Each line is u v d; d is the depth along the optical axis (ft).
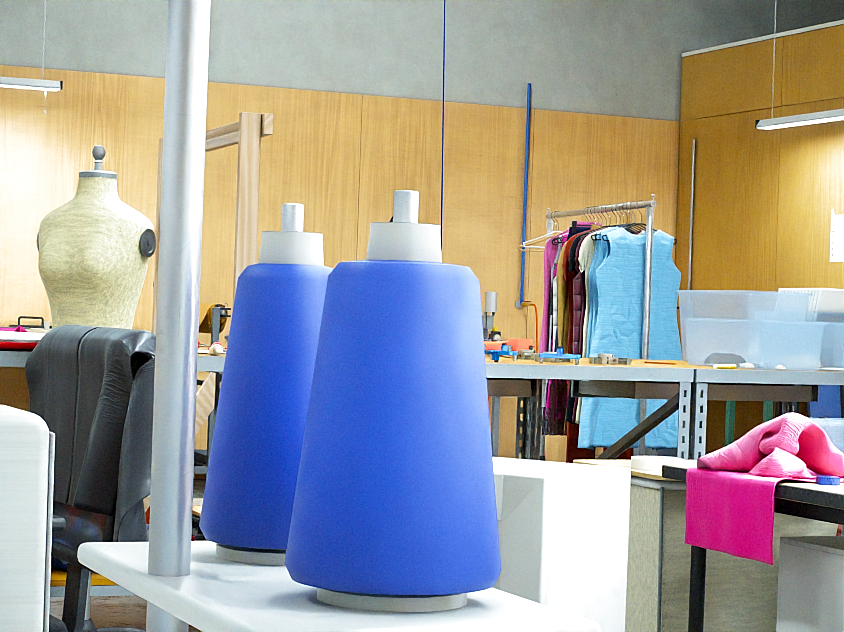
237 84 39.092
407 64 40.620
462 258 41.147
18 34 37.341
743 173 40.788
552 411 32.910
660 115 43.084
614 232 30.950
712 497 13.447
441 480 1.805
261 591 1.917
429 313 1.819
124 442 11.368
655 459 14.777
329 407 1.831
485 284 41.372
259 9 39.297
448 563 1.800
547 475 11.892
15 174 37.320
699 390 21.069
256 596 1.882
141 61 38.329
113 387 11.598
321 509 1.819
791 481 12.992
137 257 17.548
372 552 1.789
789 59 39.346
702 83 42.405
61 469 12.318
